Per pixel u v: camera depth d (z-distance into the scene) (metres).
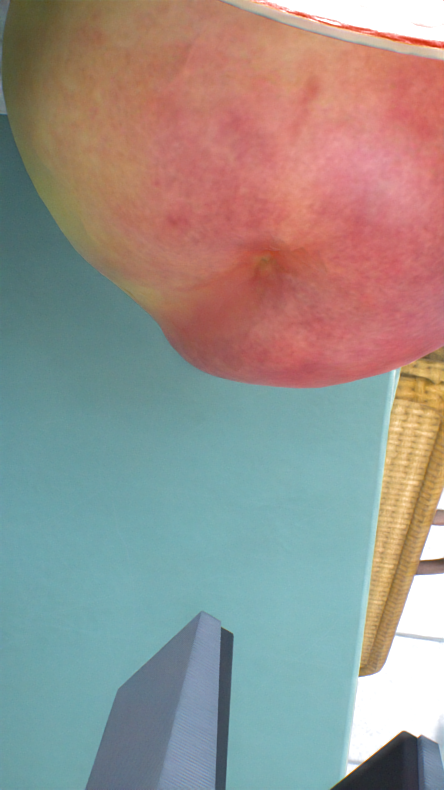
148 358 0.397
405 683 1.443
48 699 0.364
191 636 0.182
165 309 0.283
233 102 0.249
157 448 0.388
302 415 0.392
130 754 0.176
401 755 0.191
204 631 0.183
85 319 0.400
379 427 0.391
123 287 0.285
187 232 0.260
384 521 1.115
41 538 0.378
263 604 0.374
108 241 0.270
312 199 0.253
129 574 0.376
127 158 0.257
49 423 0.389
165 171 0.255
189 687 0.176
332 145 0.249
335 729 0.363
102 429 0.389
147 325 0.400
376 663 1.312
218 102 0.249
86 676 0.366
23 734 0.361
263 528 0.381
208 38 0.249
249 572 0.377
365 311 0.268
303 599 0.374
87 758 0.359
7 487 0.383
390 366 0.283
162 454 0.387
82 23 0.257
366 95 0.249
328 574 0.377
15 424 0.389
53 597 0.373
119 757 0.178
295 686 0.367
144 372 0.395
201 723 0.173
